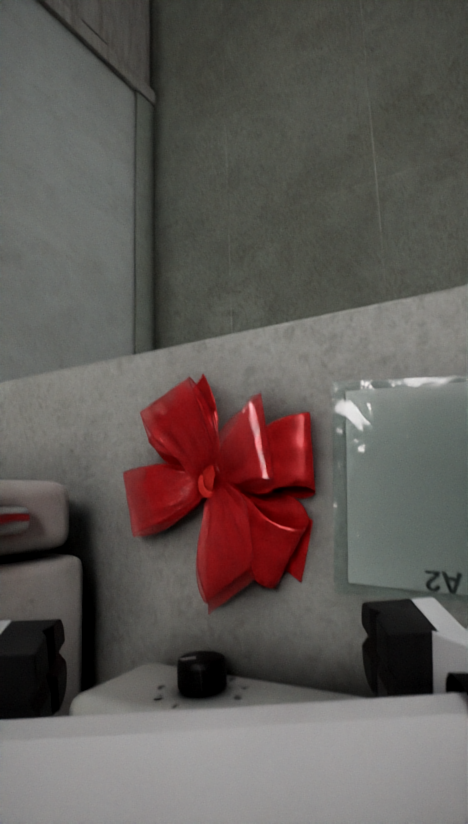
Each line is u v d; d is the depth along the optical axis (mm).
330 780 50
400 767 51
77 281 1290
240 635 274
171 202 1552
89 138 1383
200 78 1557
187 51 1599
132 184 1517
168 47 1644
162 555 305
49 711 100
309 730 57
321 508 260
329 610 252
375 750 54
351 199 1258
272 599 267
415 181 1183
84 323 1294
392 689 97
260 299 1352
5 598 259
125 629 312
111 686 247
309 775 51
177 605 296
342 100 1305
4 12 1186
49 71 1286
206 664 230
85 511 341
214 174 1483
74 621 293
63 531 294
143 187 1547
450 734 56
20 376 1117
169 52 1638
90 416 349
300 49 1388
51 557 294
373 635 107
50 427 368
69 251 1278
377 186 1228
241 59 1487
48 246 1223
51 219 1240
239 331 1372
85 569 335
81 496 344
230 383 297
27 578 271
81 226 1322
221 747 55
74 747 56
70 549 343
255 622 270
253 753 54
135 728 59
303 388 274
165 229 1550
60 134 1294
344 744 55
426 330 245
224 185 1459
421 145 1187
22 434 382
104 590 324
